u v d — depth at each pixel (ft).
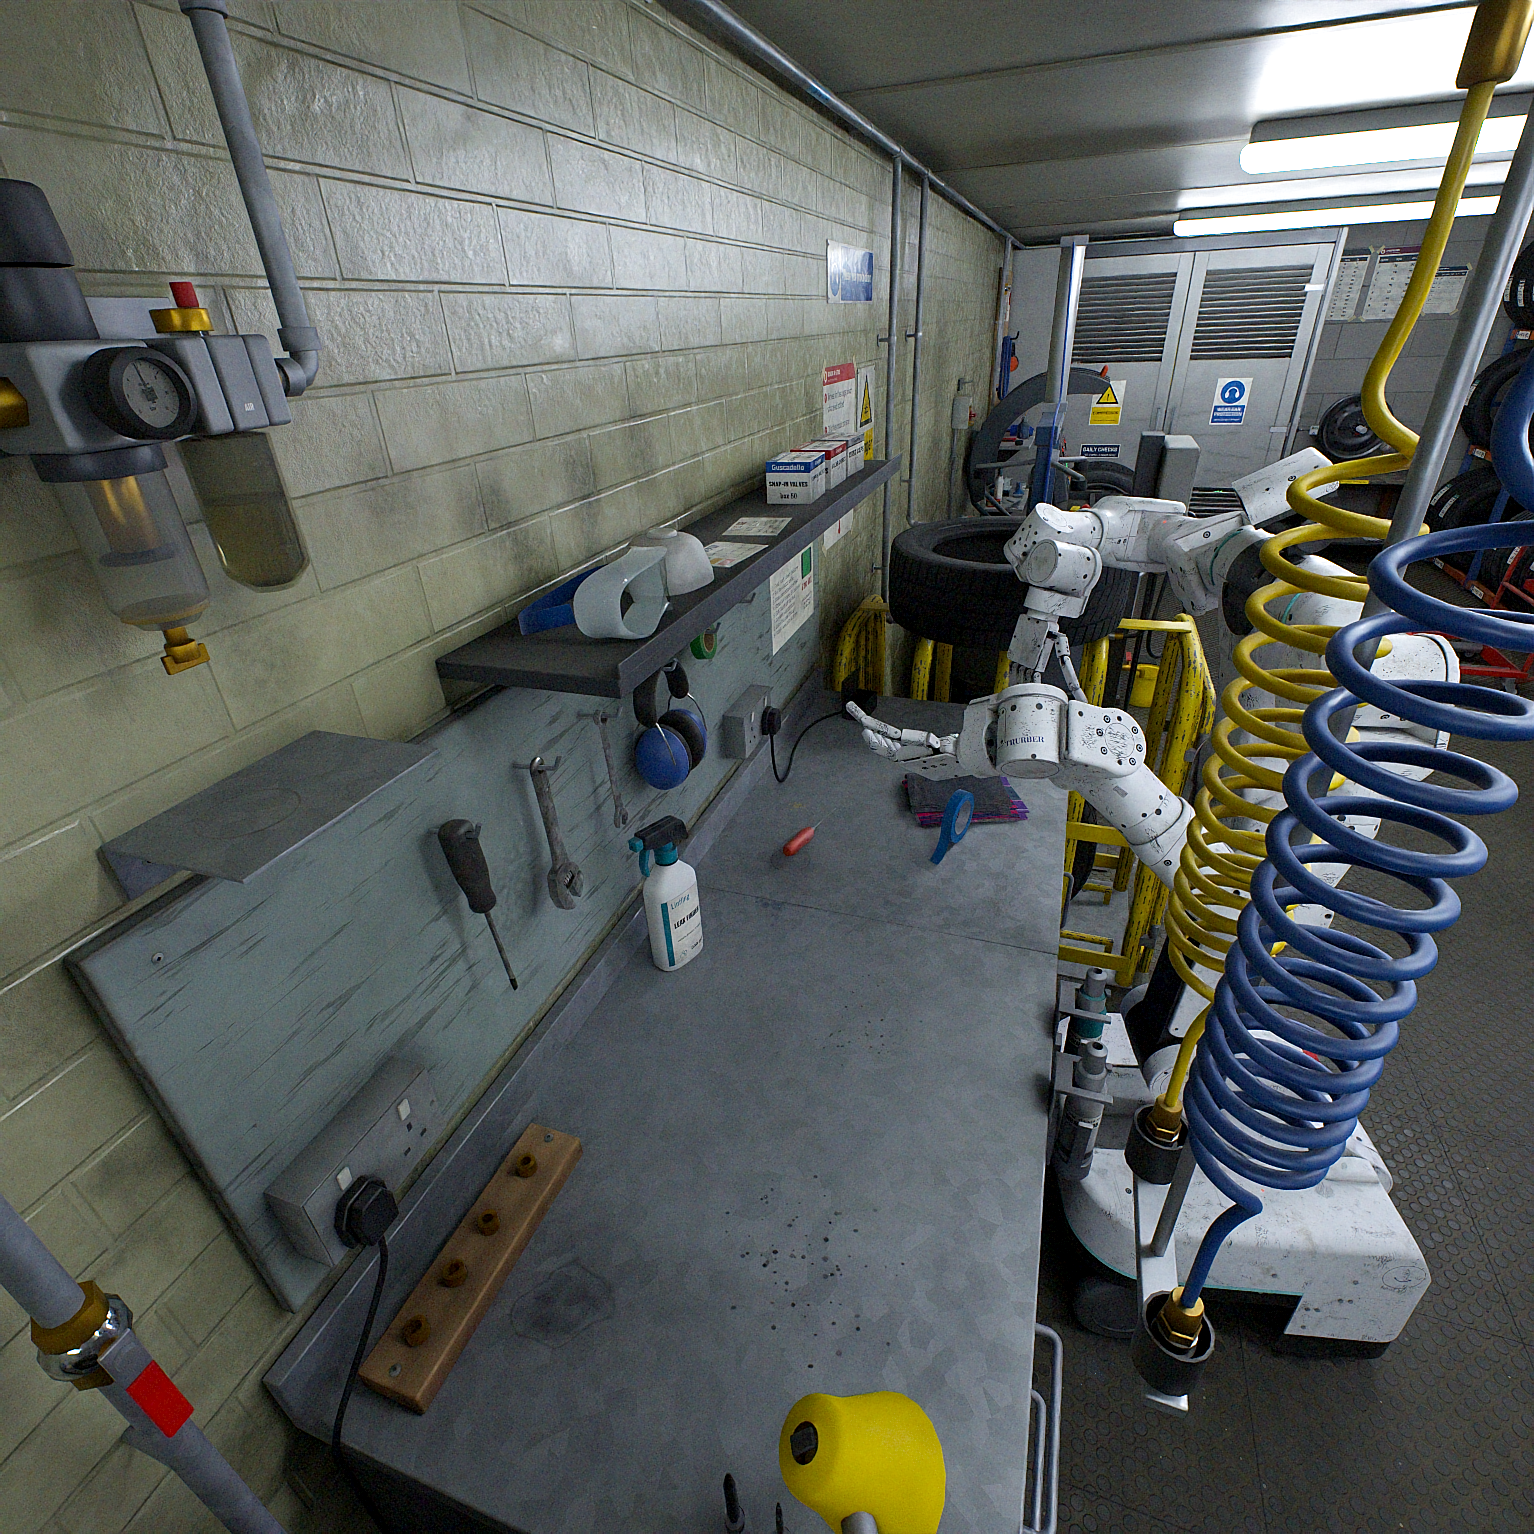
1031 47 4.736
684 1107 3.312
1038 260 17.271
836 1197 2.945
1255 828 3.700
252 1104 2.123
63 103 1.514
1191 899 1.546
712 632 4.153
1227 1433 4.673
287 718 2.136
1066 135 7.210
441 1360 2.448
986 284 13.968
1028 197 11.093
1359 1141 4.912
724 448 4.543
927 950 4.067
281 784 1.951
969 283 12.160
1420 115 6.679
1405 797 0.851
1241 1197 1.247
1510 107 6.491
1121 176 9.670
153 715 1.813
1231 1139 1.169
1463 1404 4.746
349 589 2.268
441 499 2.554
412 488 2.436
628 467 3.596
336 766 2.021
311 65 1.961
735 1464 2.269
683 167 3.704
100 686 1.703
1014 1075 3.380
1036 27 4.404
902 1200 2.924
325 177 2.035
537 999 3.358
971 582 6.265
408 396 2.376
